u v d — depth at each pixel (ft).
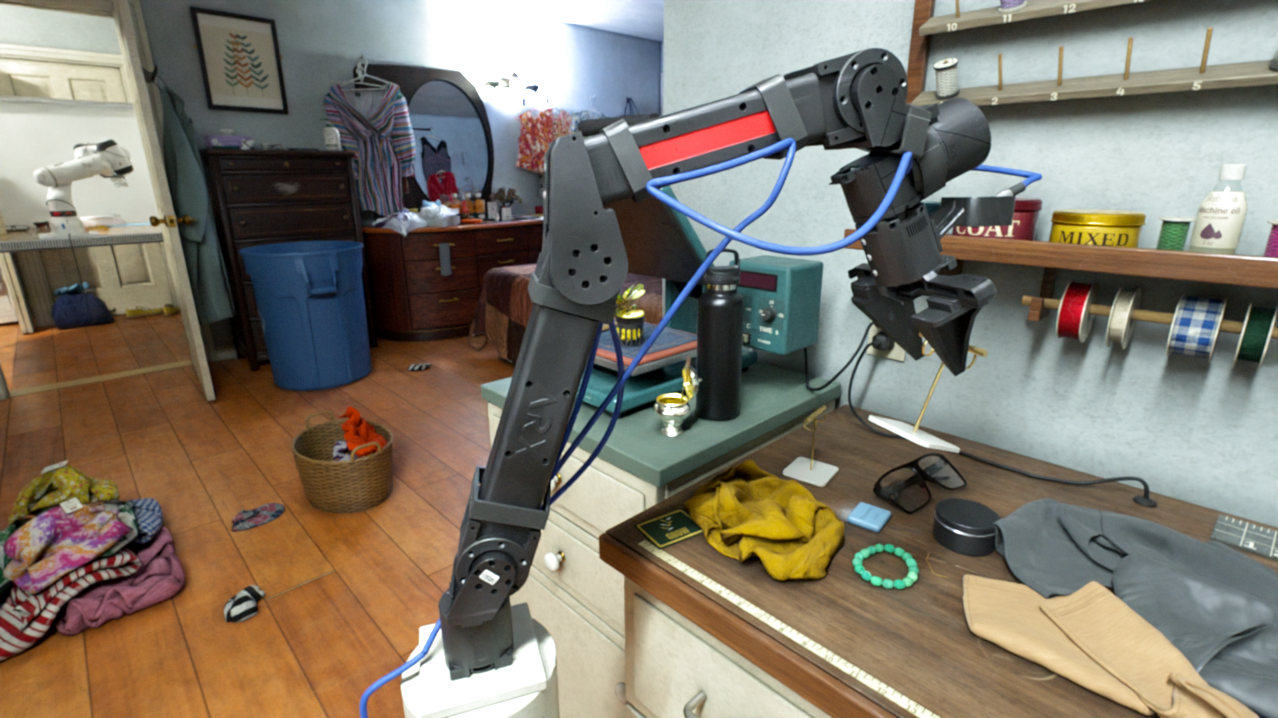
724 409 3.173
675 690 2.366
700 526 2.400
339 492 7.067
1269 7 2.252
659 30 18.331
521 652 1.792
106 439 9.204
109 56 15.849
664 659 2.377
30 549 5.354
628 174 1.405
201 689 4.745
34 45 14.930
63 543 5.447
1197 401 2.626
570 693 3.744
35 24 14.871
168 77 11.561
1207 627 1.887
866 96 1.463
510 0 15.049
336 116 13.170
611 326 1.736
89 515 5.802
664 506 2.644
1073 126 2.743
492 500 1.583
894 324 1.896
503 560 1.591
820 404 3.639
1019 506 2.633
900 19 3.176
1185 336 2.342
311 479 7.092
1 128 13.318
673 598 2.167
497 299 12.363
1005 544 2.194
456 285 14.322
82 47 15.513
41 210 14.007
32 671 4.923
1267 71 2.189
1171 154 2.527
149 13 11.195
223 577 6.057
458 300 14.433
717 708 2.201
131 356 13.359
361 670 4.920
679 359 3.371
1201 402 2.617
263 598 5.756
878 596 2.081
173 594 5.734
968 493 2.741
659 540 2.394
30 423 9.803
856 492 2.753
